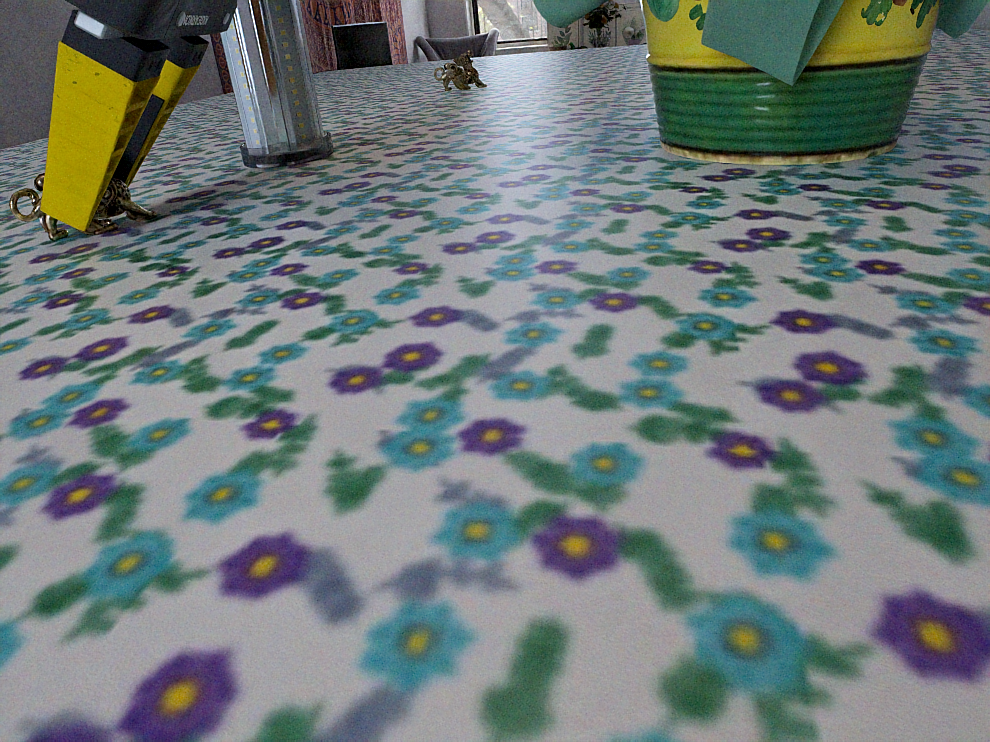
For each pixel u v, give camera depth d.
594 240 0.227
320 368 0.160
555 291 0.190
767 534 0.098
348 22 4.488
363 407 0.142
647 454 0.118
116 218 0.332
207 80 3.165
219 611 0.094
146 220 0.319
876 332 0.151
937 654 0.077
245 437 0.135
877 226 0.216
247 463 0.127
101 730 0.078
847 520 0.099
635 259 0.207
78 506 0.119
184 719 0.079
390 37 5.240
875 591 0.087
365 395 0.146
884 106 0.287
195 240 0.277
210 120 0.733
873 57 0.269
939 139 0.329
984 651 0.077
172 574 0.102
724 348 0.151
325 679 0.083
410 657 0.085
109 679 0.085
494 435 0.128
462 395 0.143
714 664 0.080
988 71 0.569
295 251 0.248
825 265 0.190
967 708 0.071
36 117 2.271
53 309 0.217
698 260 0.202
